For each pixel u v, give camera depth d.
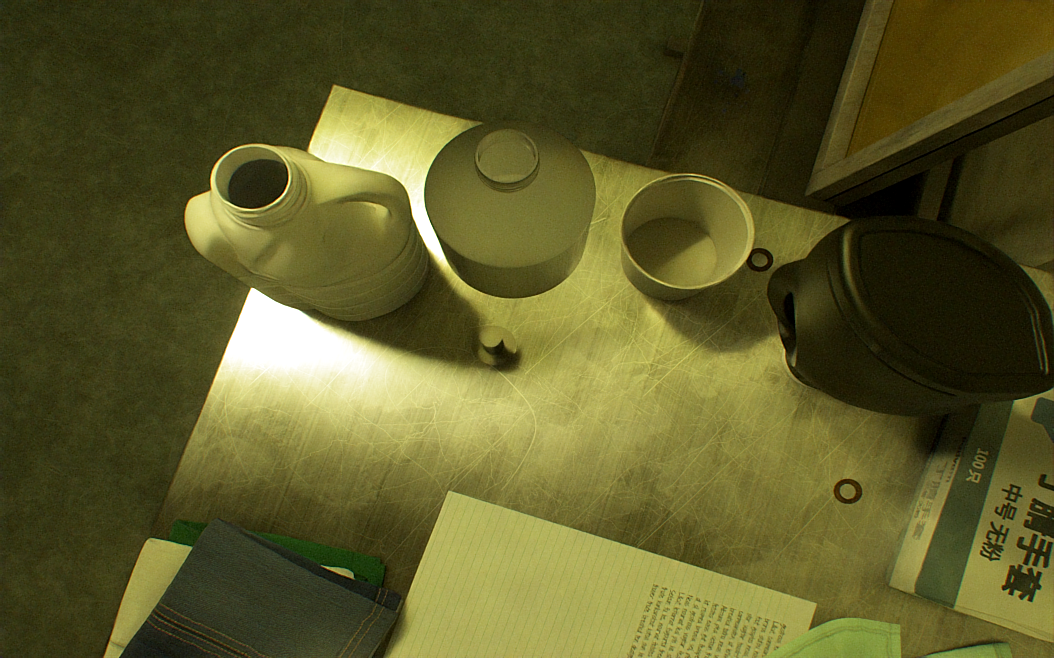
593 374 0.823
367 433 0.815
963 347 0.535
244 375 0.824
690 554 0.799
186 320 1.885
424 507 0.805
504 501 0.806
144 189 1.929
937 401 0.578
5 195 1.928
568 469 0.810
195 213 0.598
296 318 0.832
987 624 0.789
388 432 0.816
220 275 1.900
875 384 0.596
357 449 0.813
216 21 1.988
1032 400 0.754
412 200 0.849
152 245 1.910
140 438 1.848
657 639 0.787
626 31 1.983
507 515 0.803
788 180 1.256
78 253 1.908
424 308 0.833
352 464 0.811
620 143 1.943
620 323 0.831
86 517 1.824
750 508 0.805
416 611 0.791
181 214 1.921
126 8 1.993
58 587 1.803
